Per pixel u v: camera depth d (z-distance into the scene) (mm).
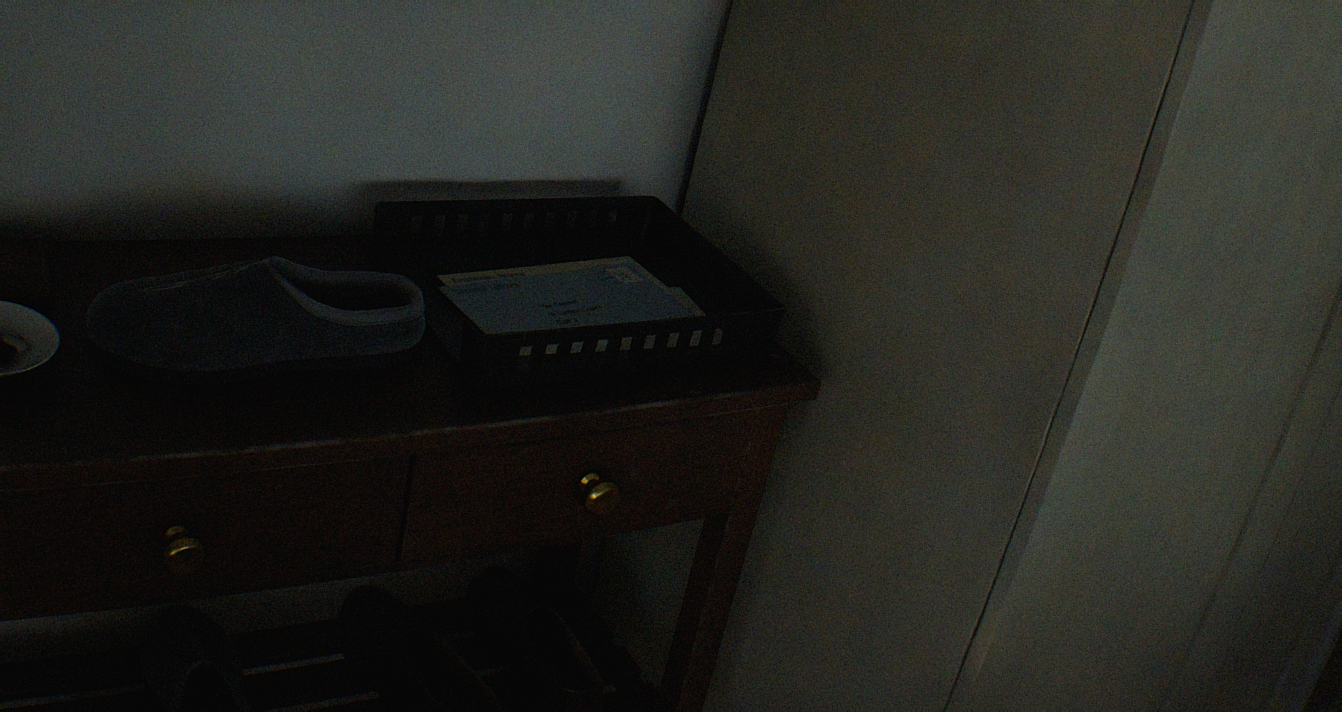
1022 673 1210
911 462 1235
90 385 930
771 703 1375
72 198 1121
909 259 1250
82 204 1129
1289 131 1165
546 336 1108
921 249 1239
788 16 1400
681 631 1328
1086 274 1093
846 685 1287
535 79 1377
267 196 1239
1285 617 1588
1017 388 1143
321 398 1012
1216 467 1308
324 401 1010
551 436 1090
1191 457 1267
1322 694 2224
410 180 1328
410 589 1495
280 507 968
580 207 1388
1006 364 1154
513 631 1368
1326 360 1358
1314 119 1185
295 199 1258
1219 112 1071
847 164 1321
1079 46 1111
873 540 1268
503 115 1369
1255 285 1222
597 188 1469
